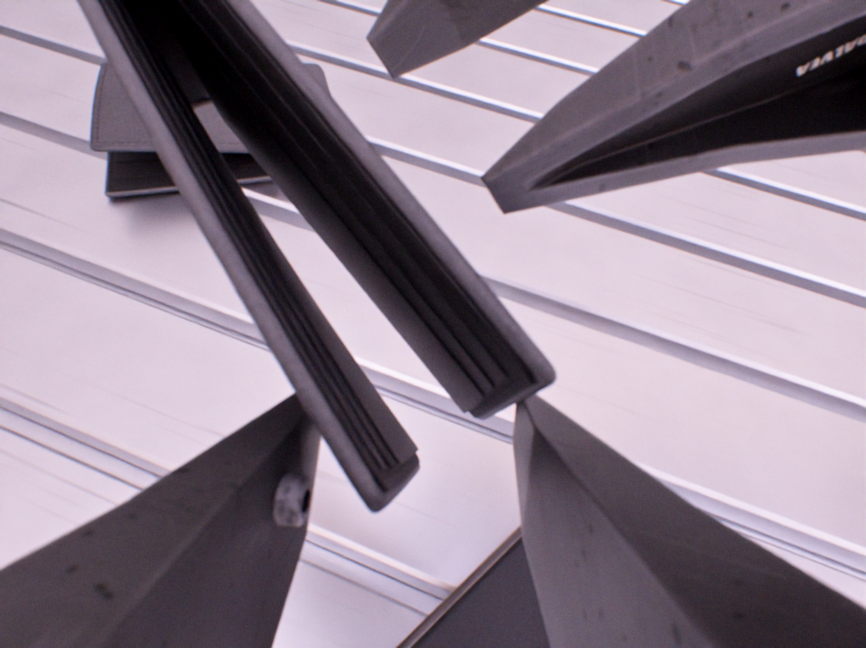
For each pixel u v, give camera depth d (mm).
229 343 229
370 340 235
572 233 281
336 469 202
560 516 74
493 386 88
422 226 72
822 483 214
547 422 84
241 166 284
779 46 81
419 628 168
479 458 209
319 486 198
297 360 68
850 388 240
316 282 251
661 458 215
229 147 266
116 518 58
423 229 72
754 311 261
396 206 73
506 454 211
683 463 214
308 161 95
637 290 263
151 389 215
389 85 342
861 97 104
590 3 424
